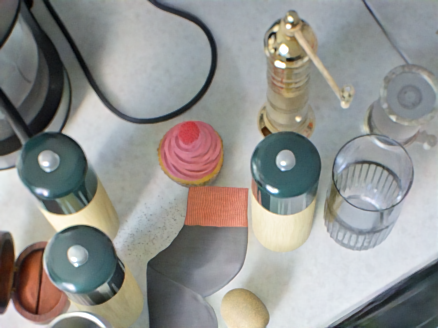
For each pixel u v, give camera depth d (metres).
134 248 0.941
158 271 0.920
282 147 0.773
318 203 0.951
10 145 0.909
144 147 0.960
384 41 0.982
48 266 0.756
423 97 0.861
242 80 0.974
